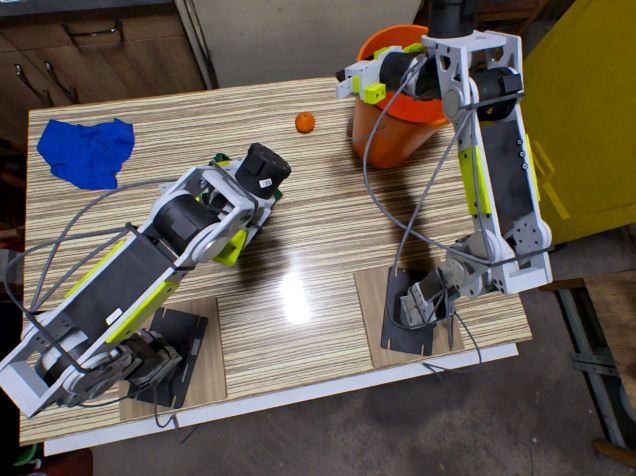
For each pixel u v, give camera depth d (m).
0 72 1.118
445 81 0.401
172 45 1.137
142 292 0.345
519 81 0.366
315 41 1.022
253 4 0.868
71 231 0.845
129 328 0.350
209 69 0.978
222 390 0.760
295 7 0.899
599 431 1.558
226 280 0.839
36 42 1.038
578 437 1.546
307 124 0.919
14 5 0.896
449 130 0.992
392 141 0.767
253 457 1.441
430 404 1.540
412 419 1.519
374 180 0.935
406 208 0.920
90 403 0.751
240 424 1.469
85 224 0.852
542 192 1.462
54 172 0.871
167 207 0.350
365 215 0.907
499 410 1.553
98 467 1.395
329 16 0.945
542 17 2.078
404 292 0.768
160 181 0.419
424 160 0.961
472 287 0.465
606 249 1.793
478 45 0.380
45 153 0.881
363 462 1.463
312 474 1.439
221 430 1.459
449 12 0.393
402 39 0.759
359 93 0.503
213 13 0.873
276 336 0.813
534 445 1.525
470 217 0.925
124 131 0.902
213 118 0.952
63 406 0.746
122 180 0.888
